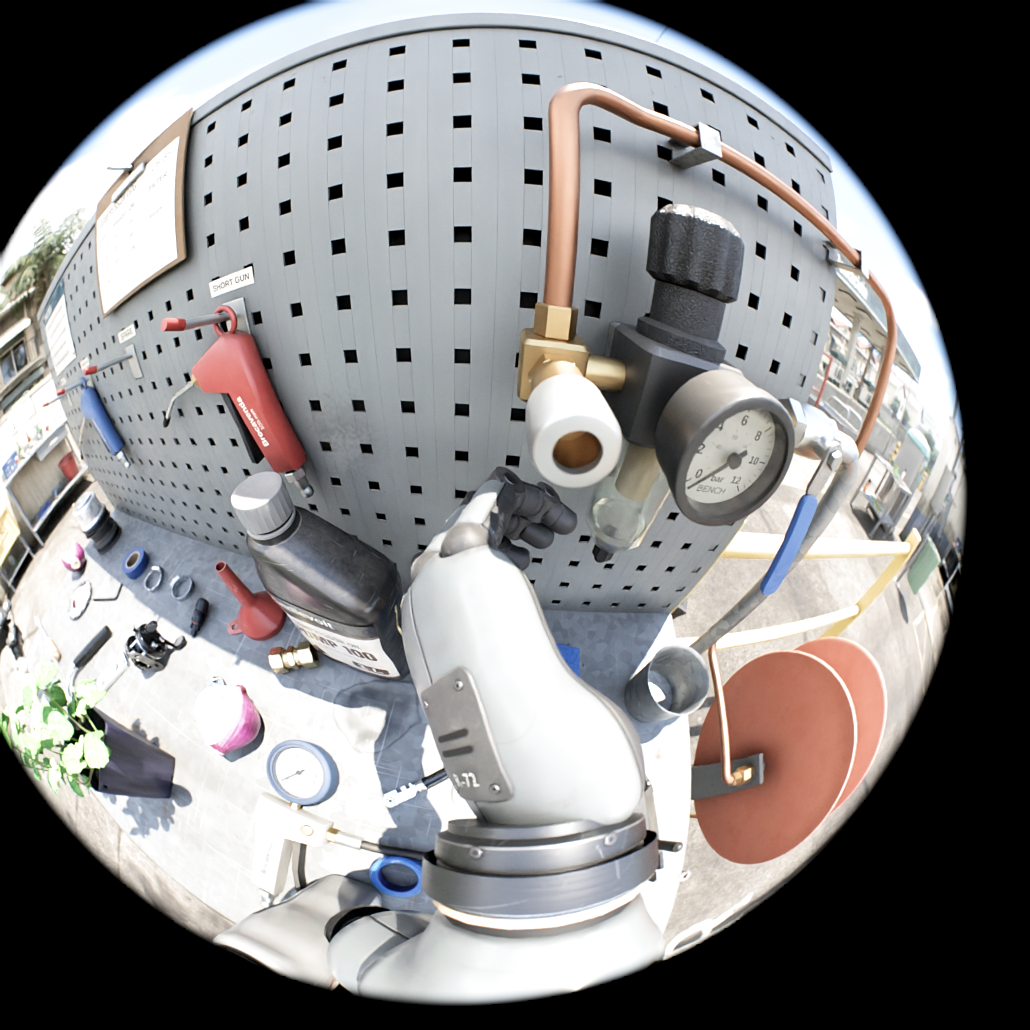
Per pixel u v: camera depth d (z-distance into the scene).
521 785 0.051
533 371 0.114
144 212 0.092
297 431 0.243
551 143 0.063
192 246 0.134
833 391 3.024
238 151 0.086
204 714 0.192
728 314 0.125
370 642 0.215
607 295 0.143
